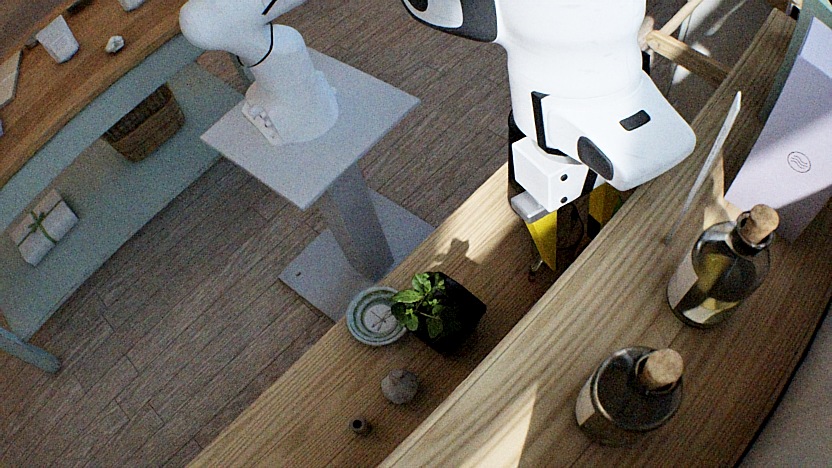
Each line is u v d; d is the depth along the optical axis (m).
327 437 0.760
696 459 0.283
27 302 1.671
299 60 0.957
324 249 1.848
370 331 0.819
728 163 0.374
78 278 1.684
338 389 0.793
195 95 2.014
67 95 1.287
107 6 1.489
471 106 2.077
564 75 0.313
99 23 1.443
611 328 0.330
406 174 1.964
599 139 0.320
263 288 1.823
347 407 0.778
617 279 0.345
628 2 0.271
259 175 1.083
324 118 1.093
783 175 0.301
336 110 1.127
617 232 0.360
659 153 0.314
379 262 1.706
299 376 0.810
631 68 0.315
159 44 1.350
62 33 1.304
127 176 1.866
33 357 1.642
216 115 1.940
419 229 1.835
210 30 0.801
